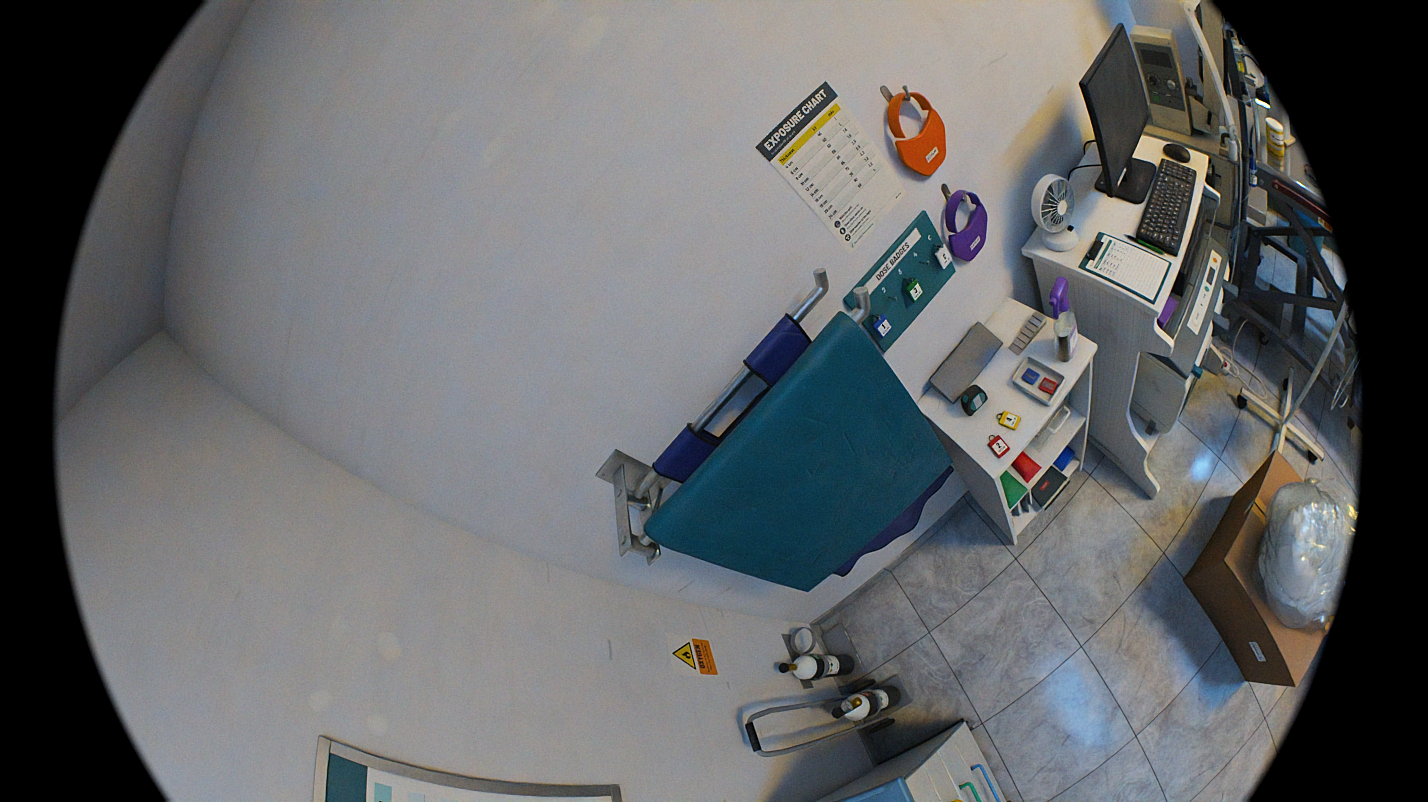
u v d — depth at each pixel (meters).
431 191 0.435
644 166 0.521
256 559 0.327
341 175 0.343
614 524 0.954
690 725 0.840
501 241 0.526
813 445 0.628
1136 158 0.392
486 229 0.506
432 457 0.707
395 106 0.320
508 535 0.889
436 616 0.616
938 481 1.113
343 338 0.502
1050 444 0.883
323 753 0.215
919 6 0.367
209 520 0.252
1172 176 0.286
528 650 0.727
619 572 1.077
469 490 0.781
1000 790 0.614
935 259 0.727
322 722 0.259
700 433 0.767
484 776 0.417
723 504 0.650
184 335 0.256
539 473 0.806
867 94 0.499
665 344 0.715
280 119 0.200
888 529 1.121
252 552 0.325
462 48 0.306
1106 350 0.663
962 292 0.811
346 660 0.385
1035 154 0.600
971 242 0.707
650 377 0.747
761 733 0.953
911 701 1.164
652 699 0.844
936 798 0.483
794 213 0.623
